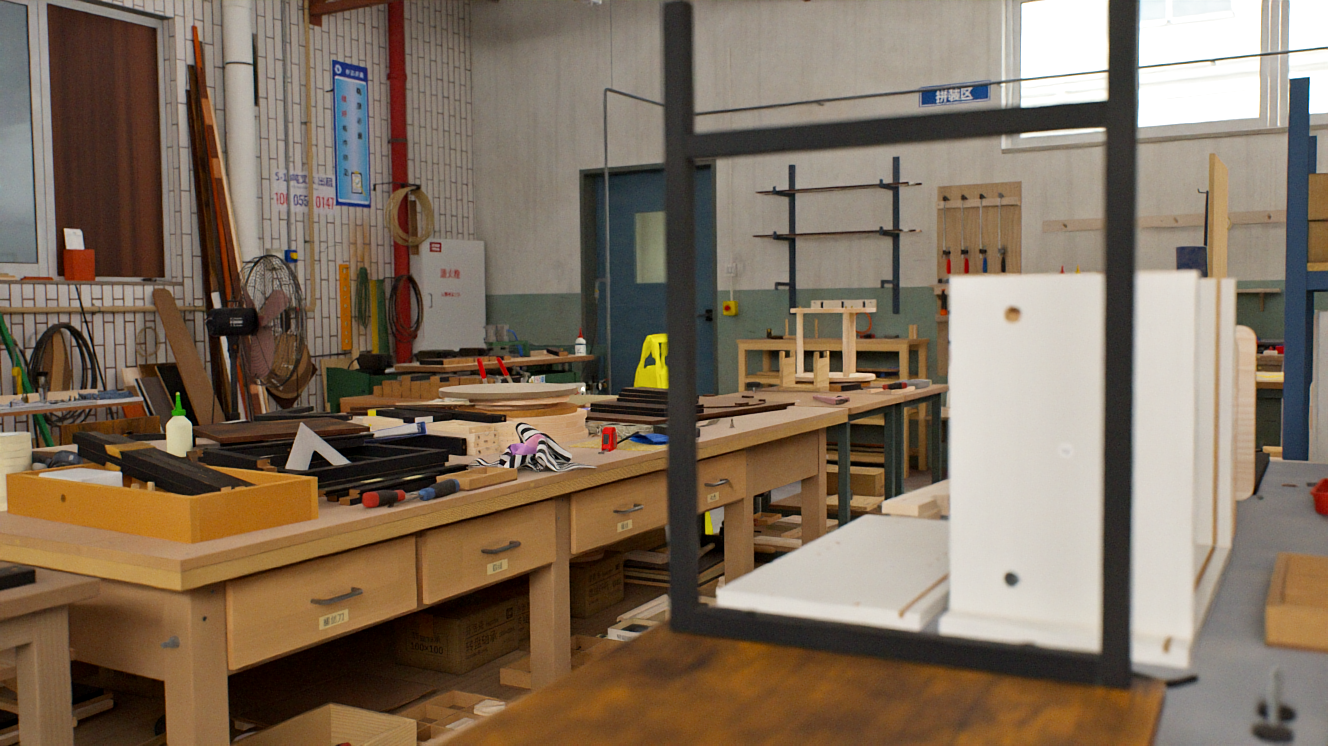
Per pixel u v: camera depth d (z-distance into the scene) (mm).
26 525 2053
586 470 2704
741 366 7770
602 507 2853
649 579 3928
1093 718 761
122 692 2879
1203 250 4447
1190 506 940
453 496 2314
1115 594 810
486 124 9287
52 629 1610
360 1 7587
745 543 3583
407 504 2226
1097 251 7014
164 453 2277
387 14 8477
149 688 2832
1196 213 6730
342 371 6089
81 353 6412
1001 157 7271
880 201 7680
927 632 889
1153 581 958
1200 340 1299
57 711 1618
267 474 2136
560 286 9009
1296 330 2149
